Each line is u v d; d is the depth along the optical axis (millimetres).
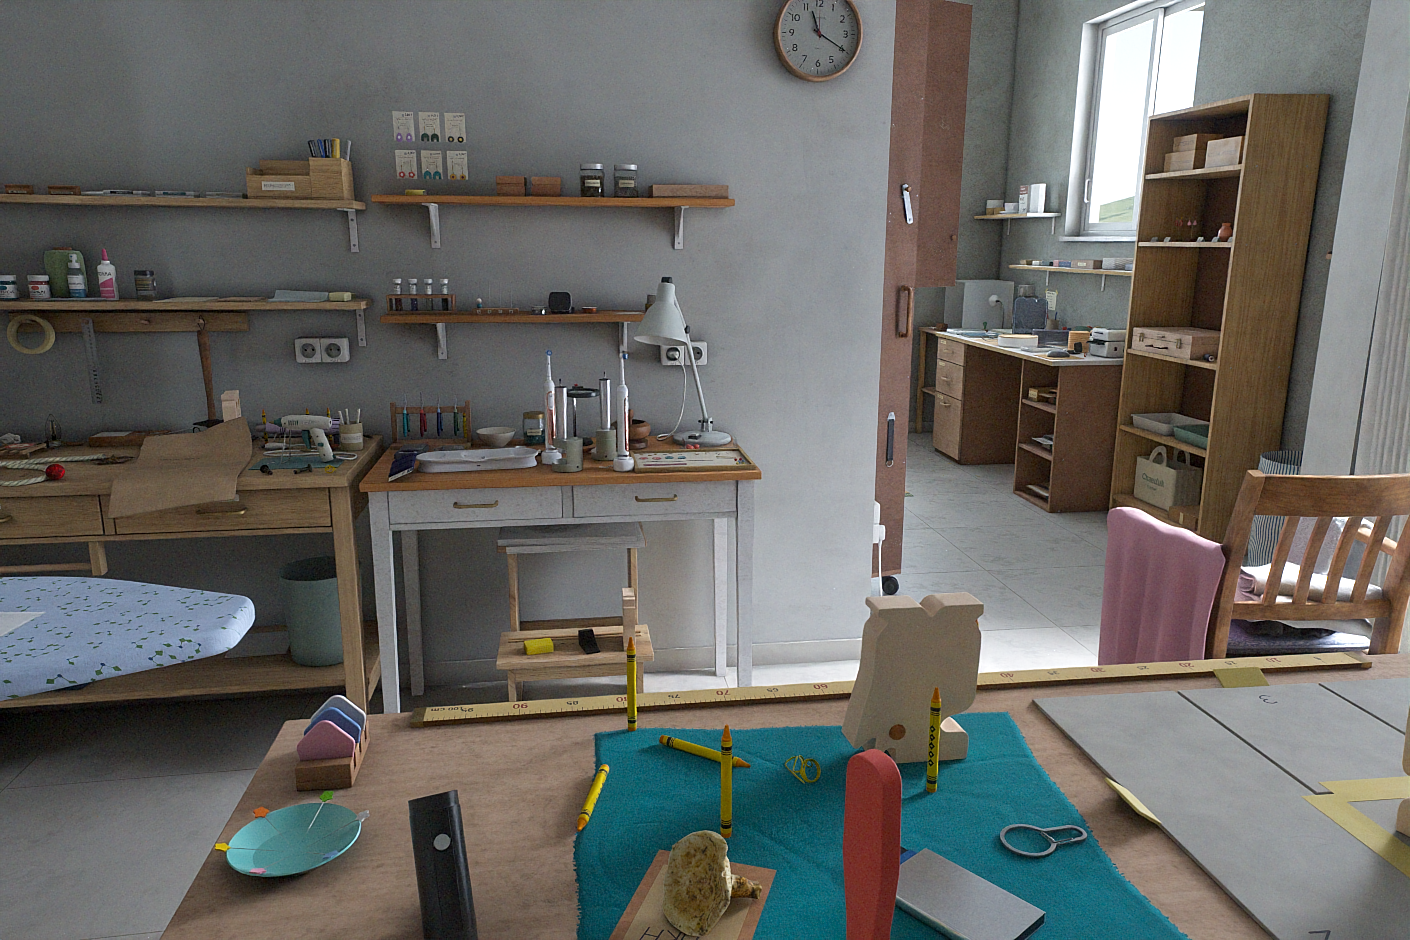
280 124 2601
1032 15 6195
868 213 2871
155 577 2807
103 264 2519
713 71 2725
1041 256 6147
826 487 3036
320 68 2585
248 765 2541
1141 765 877
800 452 3000
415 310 2658
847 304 2920
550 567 2966
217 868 739
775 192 2820
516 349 2811
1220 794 833
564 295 2683
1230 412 4080
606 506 2457
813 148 2808
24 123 2520
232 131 2588
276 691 2921
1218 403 4063
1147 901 704
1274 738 927
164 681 2512
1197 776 860
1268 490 1947
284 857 744
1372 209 3170
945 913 675
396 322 2585
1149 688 1035
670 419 2920
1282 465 3669
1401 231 3032
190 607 1113
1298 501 1944
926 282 3805
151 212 2603
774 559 3063
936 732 824
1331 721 961
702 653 3090
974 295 6274
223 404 2546
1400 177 3028
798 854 752
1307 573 2024
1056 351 4814
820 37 2720
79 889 2072
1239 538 1987
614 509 2462
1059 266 5606
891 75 2796
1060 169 5892
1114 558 2341
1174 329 4527
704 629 3081
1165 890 717
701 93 2733
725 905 655
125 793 2420
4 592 1161
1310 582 2032
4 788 2449
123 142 2559
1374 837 777
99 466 2409
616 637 2699
